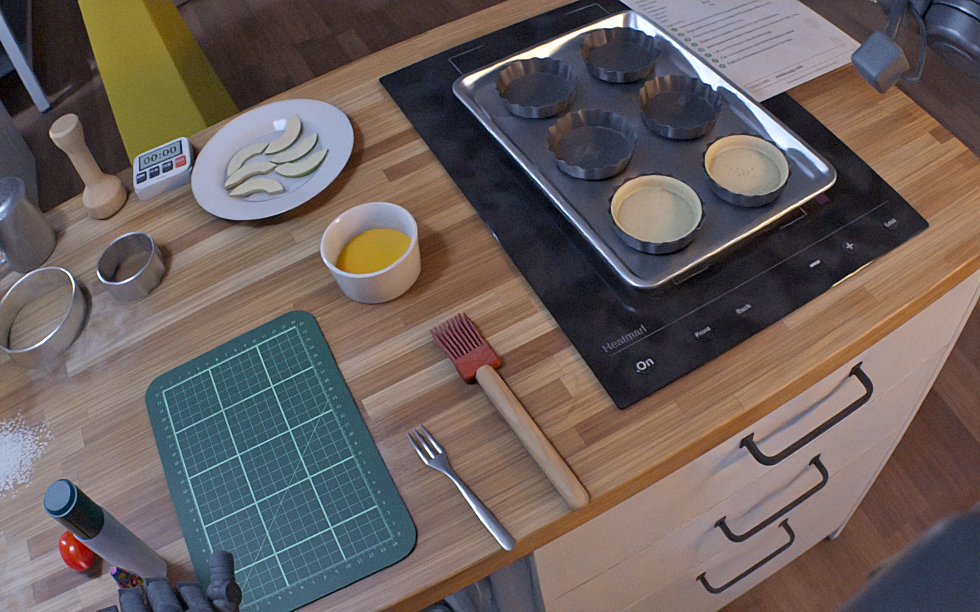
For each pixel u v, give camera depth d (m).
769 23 0.940
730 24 0.943
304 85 0.980
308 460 0.669
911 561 0.139
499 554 0.610
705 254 0.713
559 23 0.980
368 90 0.954
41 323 0.811
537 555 0.692
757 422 0.723
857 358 0.748
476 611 1.377
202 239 0.845
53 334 0.759
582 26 0.937
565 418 0.665
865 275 0.704
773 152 0.778
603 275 0.739
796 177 0.778
